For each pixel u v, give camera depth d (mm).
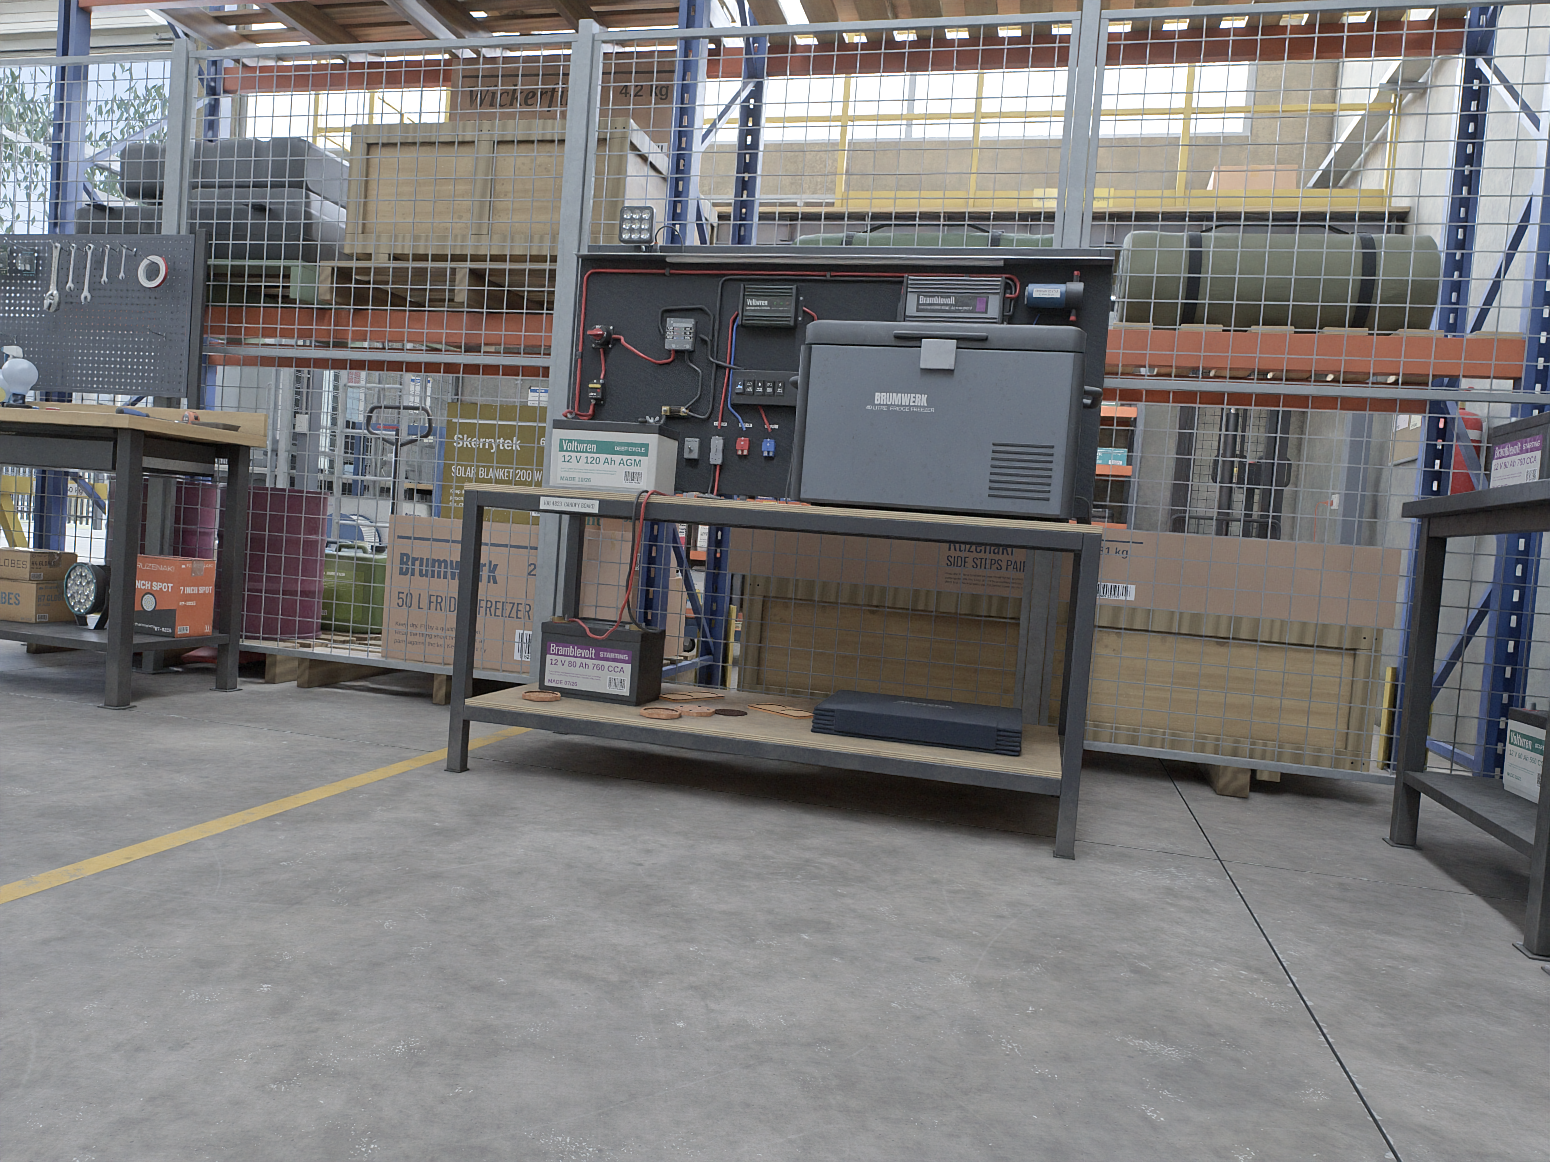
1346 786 3513
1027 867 2302
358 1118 1158
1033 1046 1454
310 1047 1302
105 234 3837
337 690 3866
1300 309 3253
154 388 3799
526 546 3701
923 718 2588
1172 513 6167
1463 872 2538
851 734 2632
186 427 3363
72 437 3270
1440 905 2256
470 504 2738
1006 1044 1453
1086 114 3097
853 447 2512
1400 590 4954
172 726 3051
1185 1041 1506
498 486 2717
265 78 4950
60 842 1982
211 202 4012
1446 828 3000
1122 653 3355
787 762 3208
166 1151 1073
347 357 3728
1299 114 7143
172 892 1775
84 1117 1121
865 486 2507
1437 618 2710
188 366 3766
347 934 1656
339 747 2947
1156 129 7453
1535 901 1981
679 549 3939
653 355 3221
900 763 2480
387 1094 1210
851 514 2496
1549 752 1977
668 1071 1310
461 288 3625
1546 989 1815
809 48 4322
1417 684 2725
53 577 3660
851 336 2508
